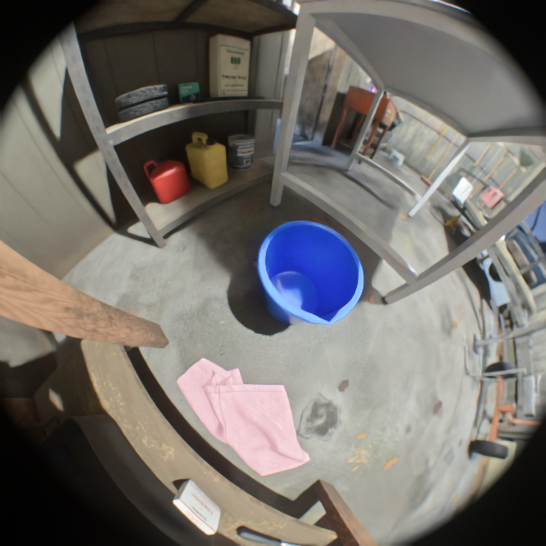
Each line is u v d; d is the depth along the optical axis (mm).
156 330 394
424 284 402
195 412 307
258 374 420
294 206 862
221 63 345
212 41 251
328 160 1388
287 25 226
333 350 485
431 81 205
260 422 314
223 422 290
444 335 525
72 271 438
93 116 125
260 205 830
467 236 1390
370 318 562
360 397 388
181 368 387
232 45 292
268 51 450
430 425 268
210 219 736
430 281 378
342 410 363
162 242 598
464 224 1673
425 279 392
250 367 430
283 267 588
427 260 821
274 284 589
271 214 801
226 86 458
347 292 372
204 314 500
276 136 1202
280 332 505
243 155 759
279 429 316
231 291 561
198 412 308
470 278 838
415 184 1813
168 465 106
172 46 207
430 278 374
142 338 288
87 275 457
